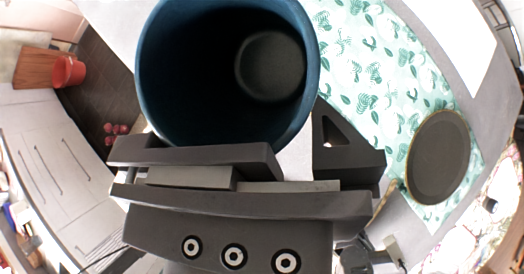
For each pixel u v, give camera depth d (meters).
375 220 0.481
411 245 0.496
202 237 0.060
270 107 0.163
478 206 0.635
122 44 0.421
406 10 0.388
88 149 1.209
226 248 0.056
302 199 0.056
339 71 0.423
